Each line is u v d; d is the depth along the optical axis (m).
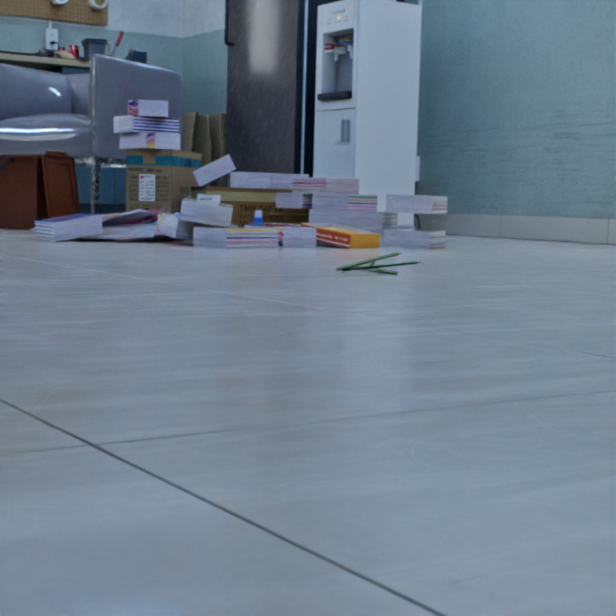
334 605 0.405
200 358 1.013
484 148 4.972
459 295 1.784
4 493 0.543
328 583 0.428
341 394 0.845
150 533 0.485
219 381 0.890
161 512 0.518
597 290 1.970
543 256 3.233
